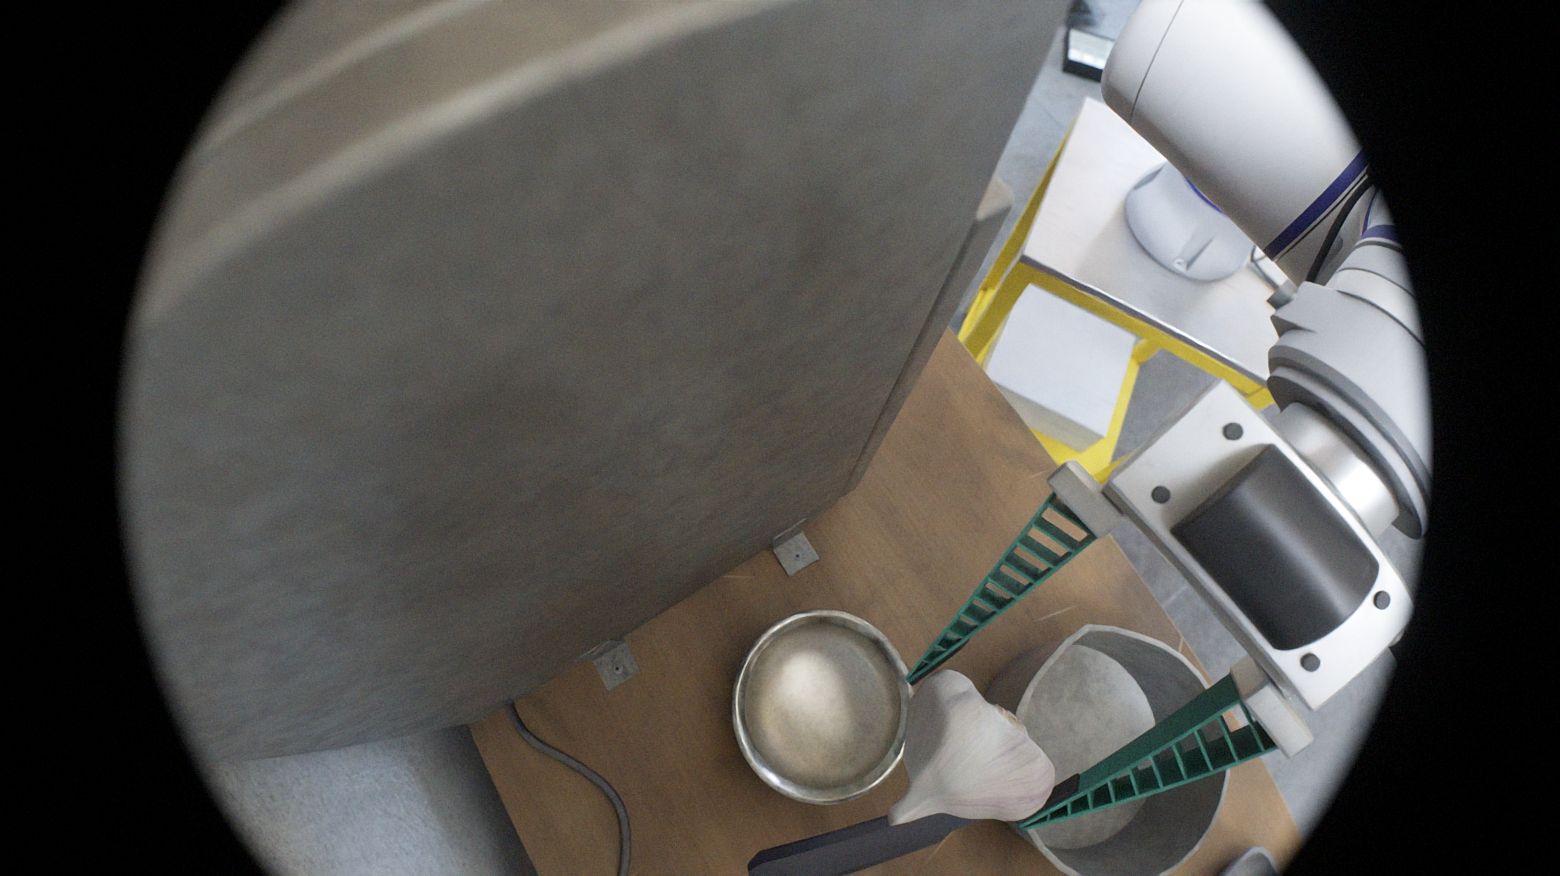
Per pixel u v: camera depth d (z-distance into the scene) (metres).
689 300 0.118
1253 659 0.185
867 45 0.085
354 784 0.354
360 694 0.209
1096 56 1.850
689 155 0.086
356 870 0.306
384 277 0.073
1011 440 0.520
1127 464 0.194
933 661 0.251
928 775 0.222
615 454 0.160
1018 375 1.178
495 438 0.120
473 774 0.504
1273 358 0.187
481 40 0.064
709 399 0.164
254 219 0.056
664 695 0.444
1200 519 0.168
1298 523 0.151
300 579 0.119
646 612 0.405
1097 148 0.855
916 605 0.470
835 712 0.431
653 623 0.462
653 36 0.066
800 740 0.421
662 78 0.072
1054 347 1.202
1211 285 0.772
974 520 0.494
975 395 0.534
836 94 0.091
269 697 0.161
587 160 0.076
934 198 0.138
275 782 0.287
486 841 0.460
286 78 0.064
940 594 0.473
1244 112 0.237
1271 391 0.202
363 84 0.062
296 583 0.120
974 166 0.135
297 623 0.135
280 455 0.087
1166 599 1.273
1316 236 0.236
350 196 0.061
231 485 0.084
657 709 0.441
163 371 0.061
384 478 0.109
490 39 0.064
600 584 0.270
